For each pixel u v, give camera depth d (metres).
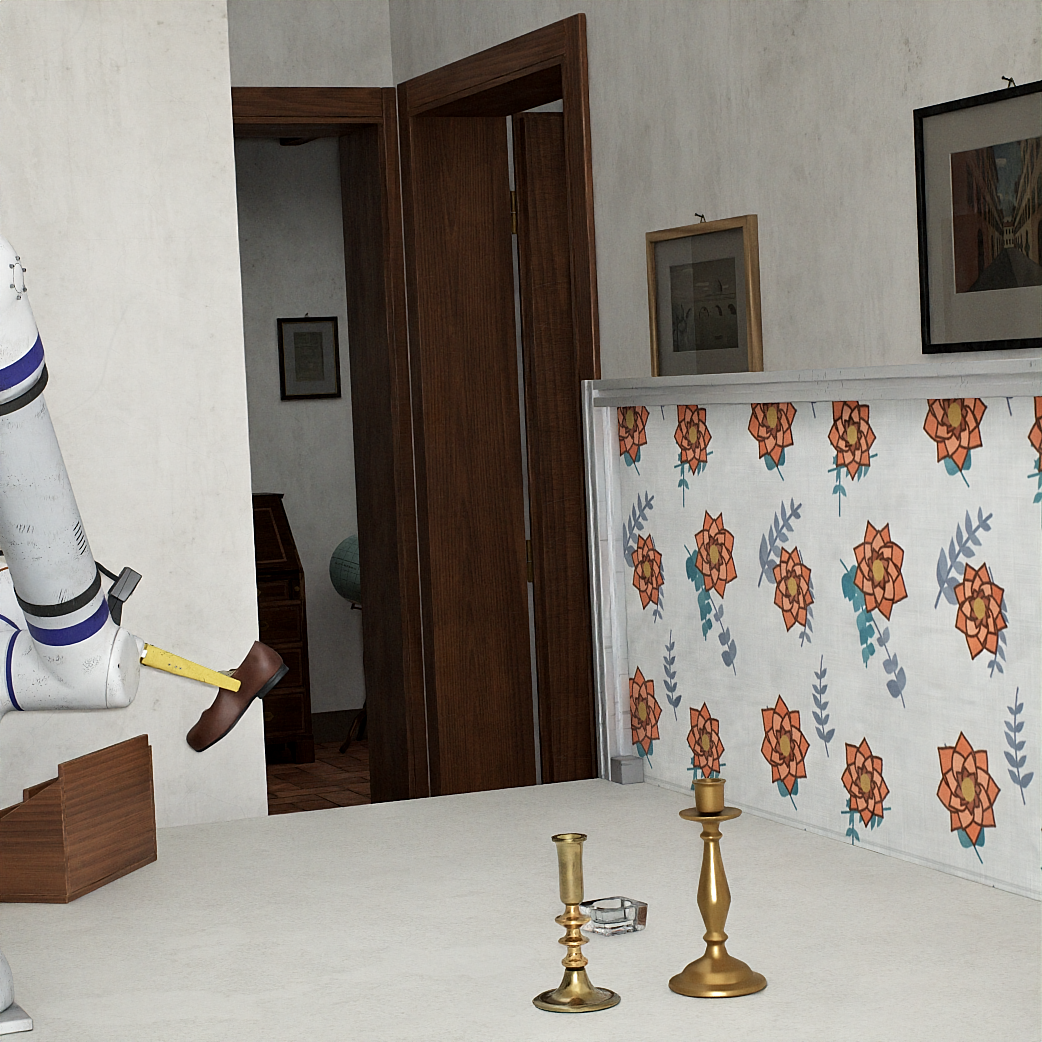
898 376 2.795
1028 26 3.358
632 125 4.538
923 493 2.835
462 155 5.629
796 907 2.693
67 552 2.843
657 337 4.467
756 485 3.208
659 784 3.536
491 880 2.916
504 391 5.687
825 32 3.866
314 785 9.196
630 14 4.517
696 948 2.521
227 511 3.540
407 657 5.761
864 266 3.799
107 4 3.451
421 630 5.774
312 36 5.645
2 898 2.915
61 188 3.434
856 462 2.970
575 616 5.747
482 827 3.272
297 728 9.744
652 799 3.430
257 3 5.593
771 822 3.212
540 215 5.681
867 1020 2.211
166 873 3.052
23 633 2.996
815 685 3.097
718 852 2.345
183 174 3.500
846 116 3.822
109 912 2.833
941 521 2.804
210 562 3.533
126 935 2.706
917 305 3.664
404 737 5.782
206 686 3.537
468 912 2.744
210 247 3.518
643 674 3.563
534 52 4.897
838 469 3.011
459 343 5.641
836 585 3.033
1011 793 2.707
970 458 2.741
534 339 5.686
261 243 10.143
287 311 10.195
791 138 3.987
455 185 5.625
